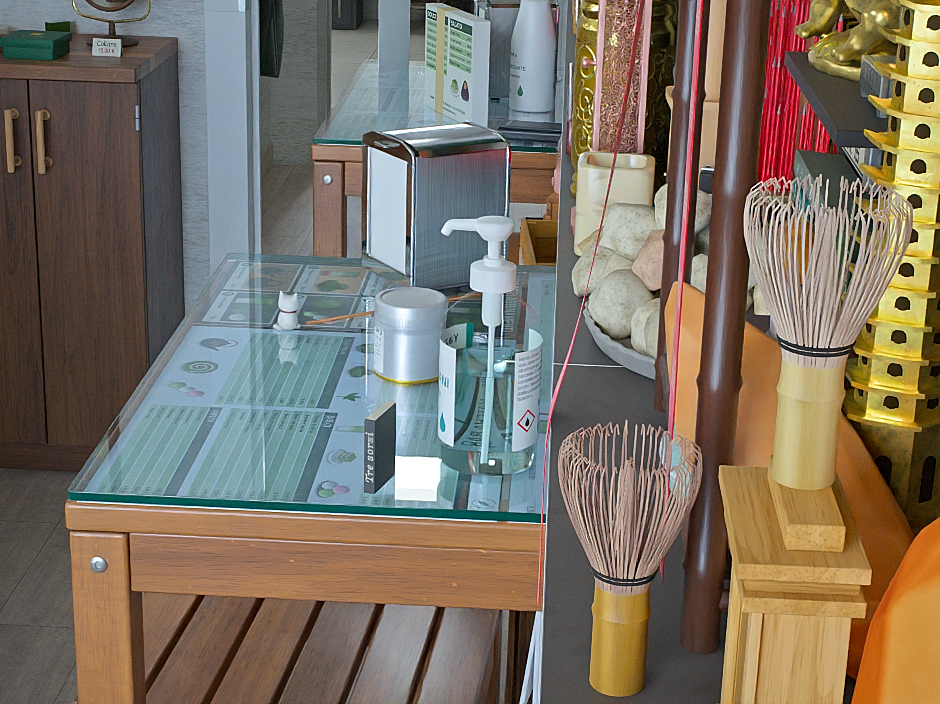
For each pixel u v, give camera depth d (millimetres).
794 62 938
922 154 719
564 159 1655
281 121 6737
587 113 1472
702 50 970
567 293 1255
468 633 1746
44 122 3620
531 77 2543
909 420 758
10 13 3937
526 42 2529
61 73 3565
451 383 1279
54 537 3626
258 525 1252
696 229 1155
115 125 3614
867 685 514
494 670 1841
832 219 615
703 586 754
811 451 632
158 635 1725
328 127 2427
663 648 768
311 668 1672
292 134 6751
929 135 722
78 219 3683
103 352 3776
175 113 3945
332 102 7961
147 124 3683
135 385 3796
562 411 1035
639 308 1107
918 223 727
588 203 1327
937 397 750
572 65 1936
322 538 1252
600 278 1230
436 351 1480
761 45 681
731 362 722
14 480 3893
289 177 6602
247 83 3947
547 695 727
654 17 1439
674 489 804
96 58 3652
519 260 2148
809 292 643
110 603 1281
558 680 739
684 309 825
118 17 3927
